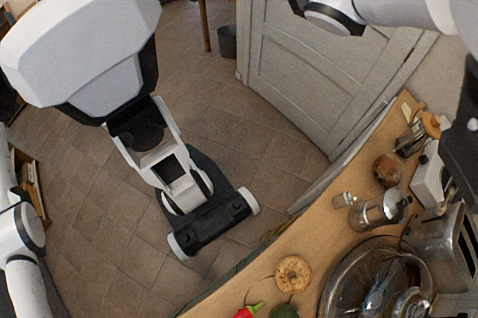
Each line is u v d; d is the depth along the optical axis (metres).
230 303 0.377
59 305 0.928
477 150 0.082
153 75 0.341
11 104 0.177
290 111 1.527
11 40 0.083
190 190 0.683
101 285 1.112
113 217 1.312
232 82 1.779
